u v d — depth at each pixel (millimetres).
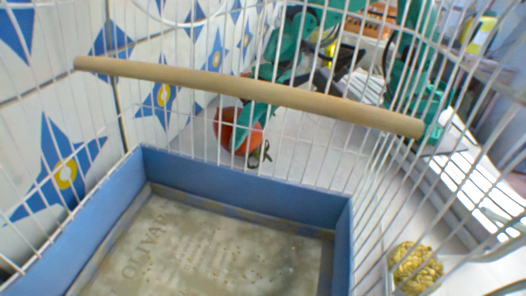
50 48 141
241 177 238
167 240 228
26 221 151
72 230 165
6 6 92
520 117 1791
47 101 152
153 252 216
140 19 224
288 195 237
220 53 445
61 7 138
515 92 57
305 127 437
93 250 193
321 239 249
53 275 147
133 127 266
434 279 201
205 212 262
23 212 148
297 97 120
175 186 268
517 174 1923
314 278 213
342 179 340
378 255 245
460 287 211
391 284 113
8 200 136
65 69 160
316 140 409
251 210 260
